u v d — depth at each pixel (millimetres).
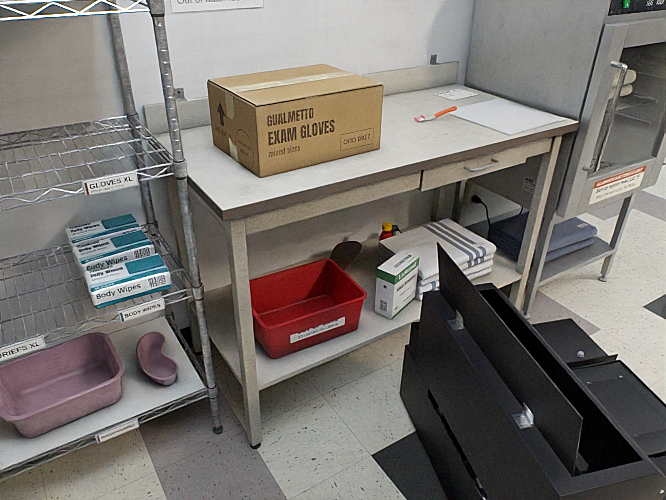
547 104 1933
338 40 1897
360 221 2359
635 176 2157
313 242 2267
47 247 1678
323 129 1428
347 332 1820
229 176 1394
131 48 1549
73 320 1838
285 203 1314
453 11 2112
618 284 2575
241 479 1645
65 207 1652
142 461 1696
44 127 1520
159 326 1942
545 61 1893
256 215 1336
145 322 1960
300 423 1834
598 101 1783
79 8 1435
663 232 3024
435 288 2011
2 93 1429
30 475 1648
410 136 1677
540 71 1921
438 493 1612
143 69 1592
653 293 2514
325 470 1676
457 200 2497
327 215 2241
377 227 2434
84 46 1482
